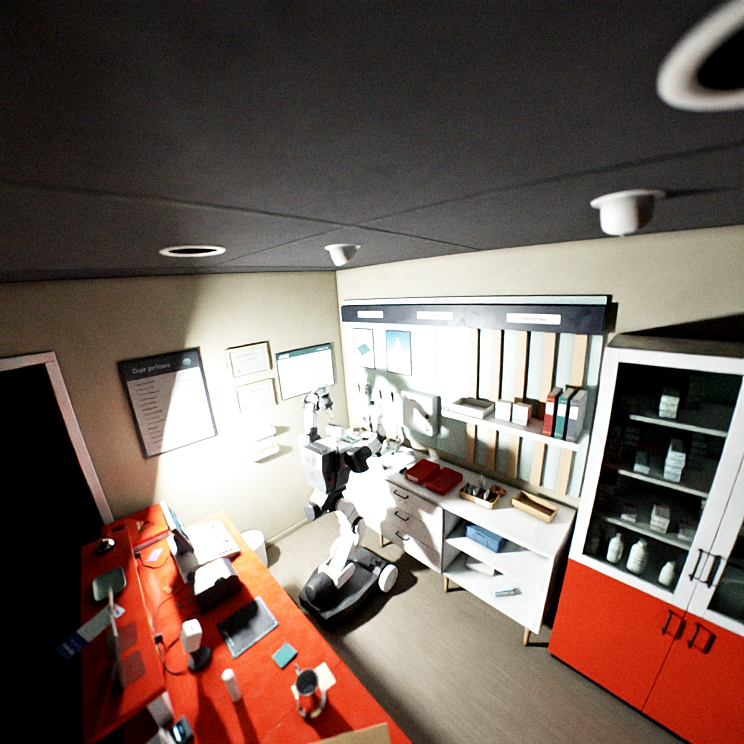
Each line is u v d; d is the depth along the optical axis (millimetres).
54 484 2837
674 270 1231
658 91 306
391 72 279
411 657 1784
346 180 575
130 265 1347
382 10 209
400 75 284
